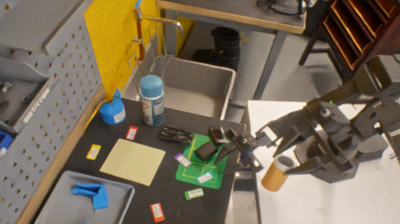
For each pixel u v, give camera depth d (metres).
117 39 1.121
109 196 0.881
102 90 1.062
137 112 1.066
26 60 0.648
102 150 0.971
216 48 1.957
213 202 0.895
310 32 2.662
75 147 0.970
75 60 0.843
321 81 2.391
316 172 0.591
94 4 0.895
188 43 2.254
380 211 0.958
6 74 0.558
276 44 1.532
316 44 2.650
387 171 1.044
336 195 0.981
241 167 0.877
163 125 1.042
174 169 0.948
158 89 0.889
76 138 0.965
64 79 0.814
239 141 0.812
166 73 1.714
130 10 1.169
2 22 0.542
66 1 0.589
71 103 0.884
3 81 0.557
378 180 1.022
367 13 1.747
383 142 1.049
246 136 0.817
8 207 0.717
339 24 1.914
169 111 1.078
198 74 1.666
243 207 1.757
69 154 0.947
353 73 1.821
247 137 0.816
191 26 2.481
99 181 0.901
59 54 0.763
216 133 1.018
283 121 0.855
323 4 2.427
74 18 0.549
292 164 0.630
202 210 0.879
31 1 0.582
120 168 0.937
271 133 1.106
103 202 0.827
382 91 0.687
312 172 0.593
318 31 2.168
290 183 0.995
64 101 0.843
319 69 2.469
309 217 0.933
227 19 1.417
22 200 0.766
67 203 0.861
